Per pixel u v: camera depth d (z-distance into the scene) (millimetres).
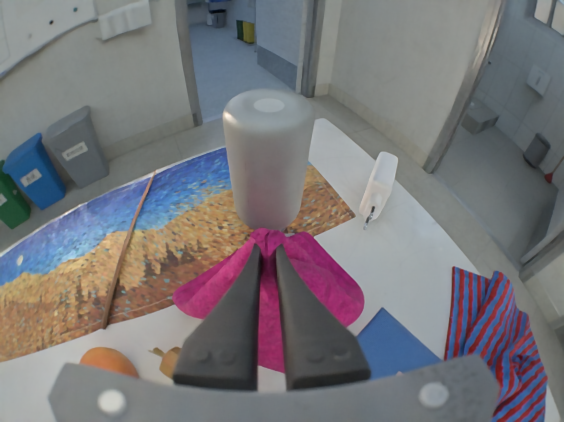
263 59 2331
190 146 1523
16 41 432
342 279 249
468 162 1637
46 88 797
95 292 218
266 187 168
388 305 236
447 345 200
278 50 1993
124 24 824
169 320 214
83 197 1215
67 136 959
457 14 773
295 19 1563
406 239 289
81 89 973
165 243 268
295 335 58
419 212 318
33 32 491
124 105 1237
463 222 1244
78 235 261
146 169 1378
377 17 1231
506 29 1438
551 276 769
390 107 1550
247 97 153
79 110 994
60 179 1175
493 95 2103
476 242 1157
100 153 1217
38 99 797
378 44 1358
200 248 267
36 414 92
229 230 285
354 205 319
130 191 314
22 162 815
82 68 890
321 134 415
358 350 52
